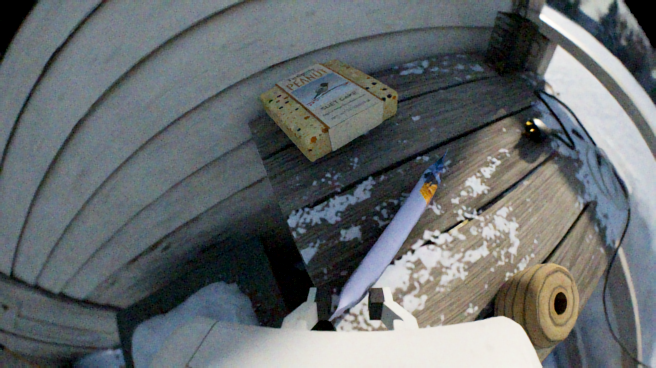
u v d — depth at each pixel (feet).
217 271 1.381
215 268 1.392
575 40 0.468
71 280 1.081
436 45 0.998
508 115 0.808
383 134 0.814
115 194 0.890
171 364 0.243
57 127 0.385
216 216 1.548
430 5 0.729
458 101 0.847
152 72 0.572
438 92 0.884
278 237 2.281
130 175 0.876
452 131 0.779
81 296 1.281
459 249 0.605
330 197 0.771
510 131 0.746
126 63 0.450
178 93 0.709
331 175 0.771
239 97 0.897
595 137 0.655
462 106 0.831
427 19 0.807
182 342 0.292
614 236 0.446
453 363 0.248
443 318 0.539
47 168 0.444
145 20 0.367
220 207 1.501
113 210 0.949
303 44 0.782
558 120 0.723
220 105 0.884
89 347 2.410
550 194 0.606
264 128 0.929
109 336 2.458
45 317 1.046
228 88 0.840
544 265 0.378
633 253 0.811
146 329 1.192
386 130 0.820
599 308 1.228
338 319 0.585
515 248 0.567
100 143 0.629
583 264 0.471
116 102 0.559
